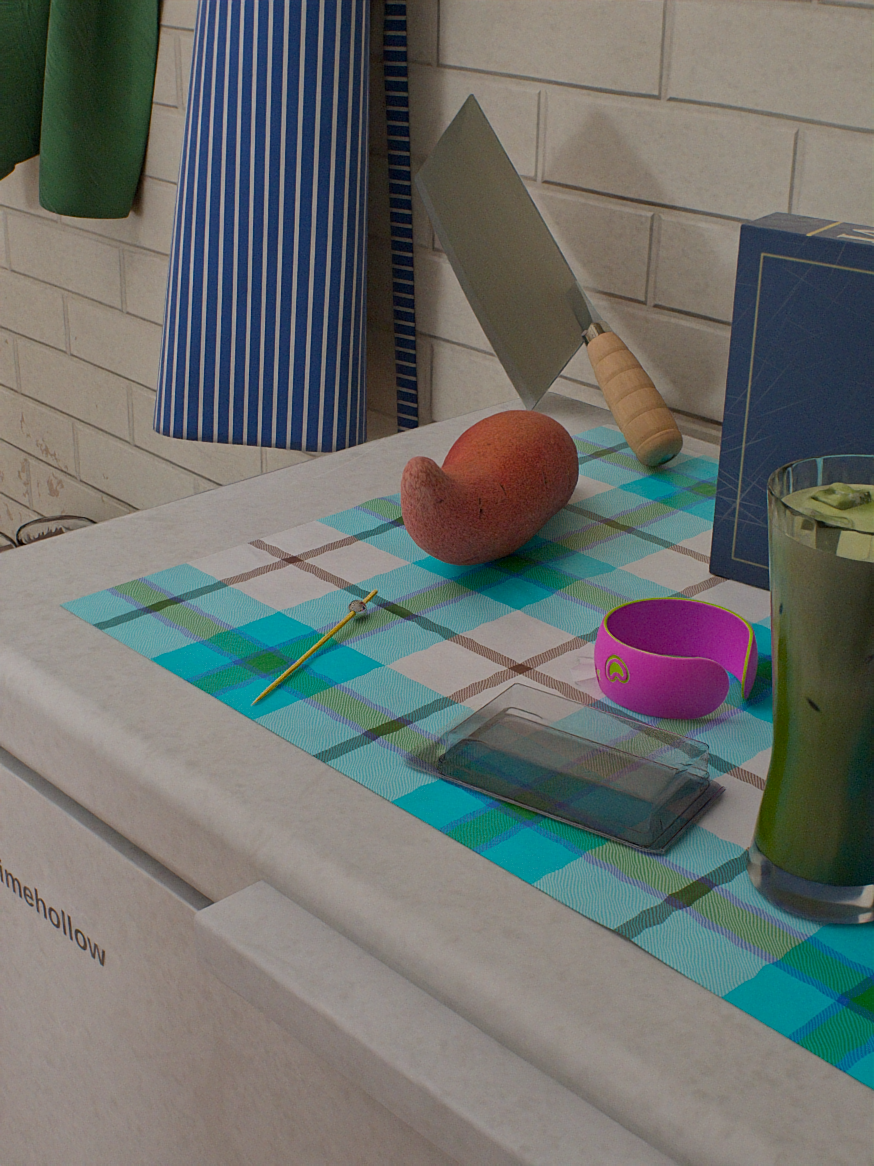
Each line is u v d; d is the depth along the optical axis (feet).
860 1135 1.656
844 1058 1.759
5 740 2.622
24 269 6.111
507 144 4.171
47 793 2.619
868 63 3.372
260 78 4.080
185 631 2.672
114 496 6.093
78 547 2.982
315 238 4.244
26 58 5.072
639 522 3.129
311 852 2.113
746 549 2.849
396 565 2.926
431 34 4.254
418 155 4.417
